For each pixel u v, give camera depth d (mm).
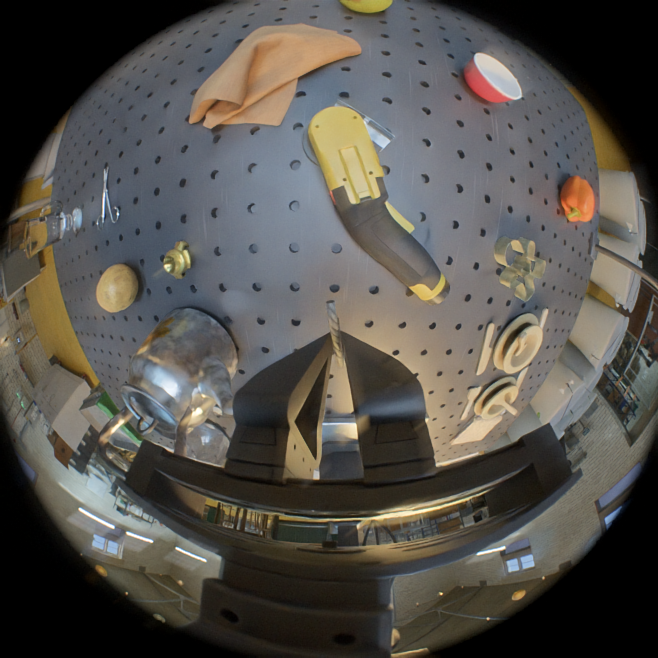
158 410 155
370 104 140
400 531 2260
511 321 289
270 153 172
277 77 104
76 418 1029
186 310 239
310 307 271
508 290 259
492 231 214
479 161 166
